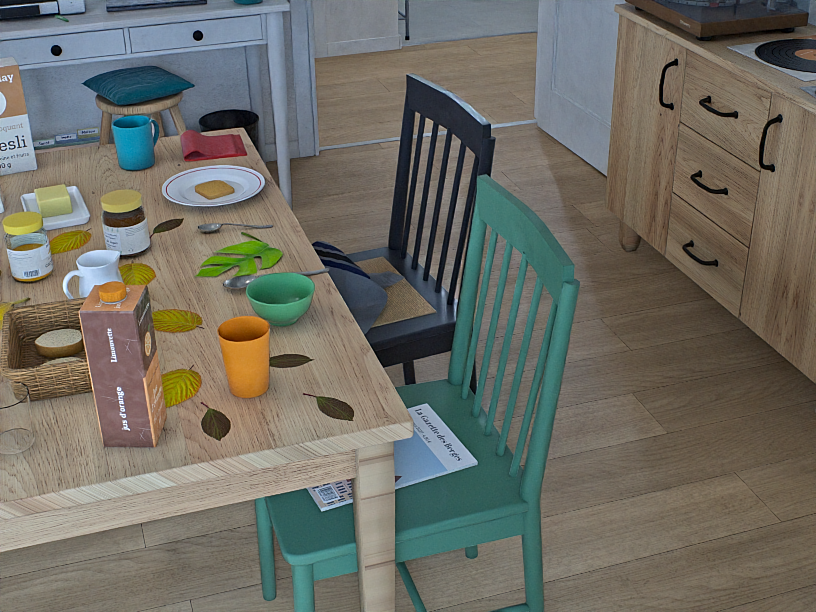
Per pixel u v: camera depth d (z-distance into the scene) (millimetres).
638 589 2293
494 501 1840
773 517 2483
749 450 2702
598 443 2737
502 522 1851
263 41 3644
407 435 1542
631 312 3304
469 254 2030
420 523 1795
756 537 2426
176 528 2481
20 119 2303
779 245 2745
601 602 2262
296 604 1792
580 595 2280
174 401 1581
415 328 2339
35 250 1882
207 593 2301
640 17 3184
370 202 4033
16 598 2292
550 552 2396
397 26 5683
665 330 3209
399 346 2336
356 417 1544
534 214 1818
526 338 1842
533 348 3133
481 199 1968
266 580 2251
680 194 3159
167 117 4195
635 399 2902
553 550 2401
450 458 1934
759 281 2854
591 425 2804
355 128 4710
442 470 1904
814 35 2992
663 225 3282
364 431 1517
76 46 3461
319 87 5201
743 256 2905
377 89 5162
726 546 2402
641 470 2640
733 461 2665
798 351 2741
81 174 2336
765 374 2997
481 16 6280
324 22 5541
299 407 1567
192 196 2208
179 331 1755
